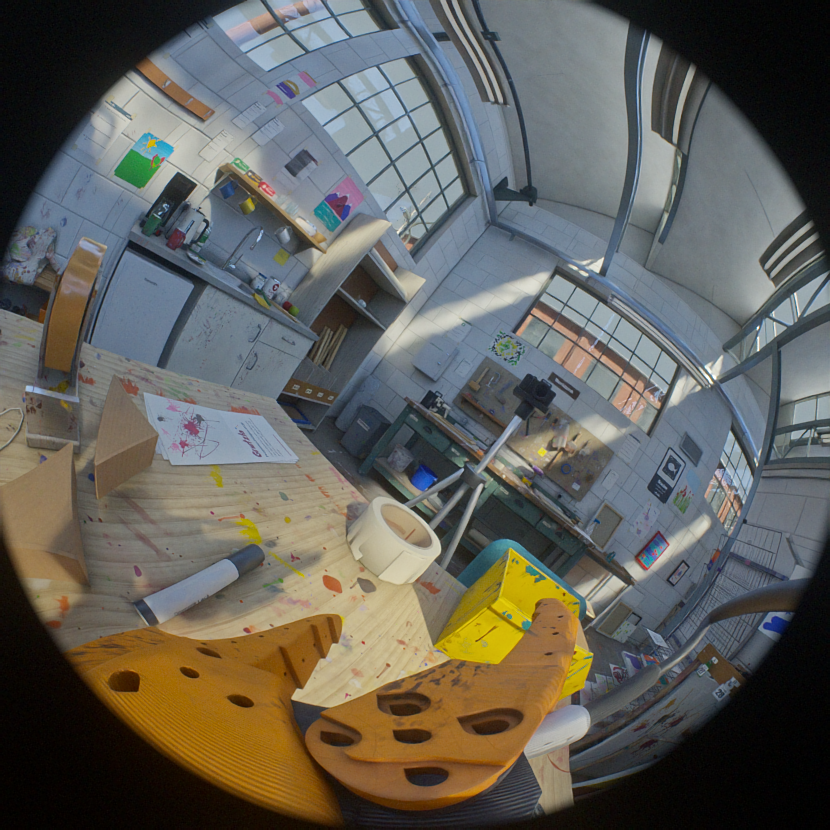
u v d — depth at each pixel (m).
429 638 0.220
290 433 0.449
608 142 1.713
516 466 3.134
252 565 0.169
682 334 2.603
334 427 3.512
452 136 2.172
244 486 0.259
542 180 3.131
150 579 0.088
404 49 0.730
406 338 3.818
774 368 0.624
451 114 1.801
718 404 2.249
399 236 2.811
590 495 2.796
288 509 0.282
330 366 2.954
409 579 0.290
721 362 2.269
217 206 1.182
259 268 1.768
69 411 0.066
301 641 0.053
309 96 0.976
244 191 1.257
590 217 3.242
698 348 2.478
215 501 0.209
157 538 0.123
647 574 2.272
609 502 2.700
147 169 0.460
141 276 0.712
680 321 2.626
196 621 0.093
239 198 1.267
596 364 3.114
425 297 3.736
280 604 0.164
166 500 0.160
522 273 3.461
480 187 2.967
